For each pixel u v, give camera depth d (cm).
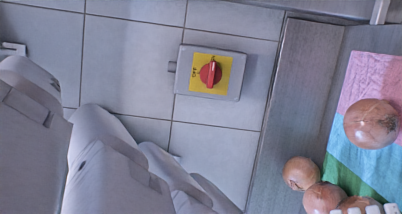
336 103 63.3
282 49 64.4
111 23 63.9
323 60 65.2
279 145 69.4
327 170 63.2
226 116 69.5
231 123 70.0
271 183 71.6
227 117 69.6
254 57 66.7
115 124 7.5
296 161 64.4
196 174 10.1
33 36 64.0
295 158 65.4
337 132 61.3
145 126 69.4
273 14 64.7
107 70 66.2
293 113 67.8
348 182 55.6
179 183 6.9
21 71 5.5
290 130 68.7
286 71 65.5
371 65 53.4
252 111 69.5
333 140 62.4
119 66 66.1
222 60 59.3
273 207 73.1
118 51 65.3
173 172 7.3
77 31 64.1
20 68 5.7
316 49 64.6
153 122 69.3
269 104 67.3
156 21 64.2
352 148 55.7
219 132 70.4
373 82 52.2
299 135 69.0
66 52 65.0
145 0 63.1
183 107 68.7
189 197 6.2
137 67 66.2
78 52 65.1
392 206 36.6
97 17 63.5
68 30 63.9
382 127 42.1
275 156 70.0
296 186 63.6
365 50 55.8
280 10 64.5
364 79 54.8
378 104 43.2
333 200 51.3
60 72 65.9
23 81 5.2
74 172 5.3
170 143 70.6
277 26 65.3
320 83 66.4
